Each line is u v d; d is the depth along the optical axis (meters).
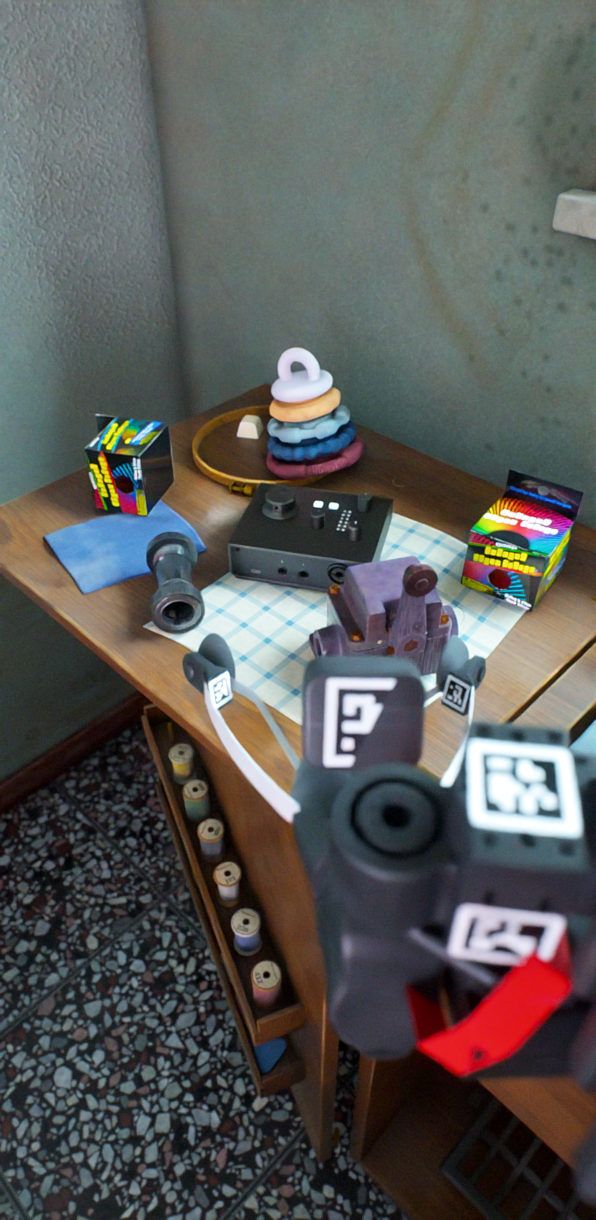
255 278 1.079
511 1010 0.257
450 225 0.833
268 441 0.897
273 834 0.699
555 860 0.226
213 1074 1.150
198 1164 1.070
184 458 0.938
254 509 0.781
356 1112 0.909
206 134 1.017
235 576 0.767
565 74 0.686
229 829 0.958
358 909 0.269
